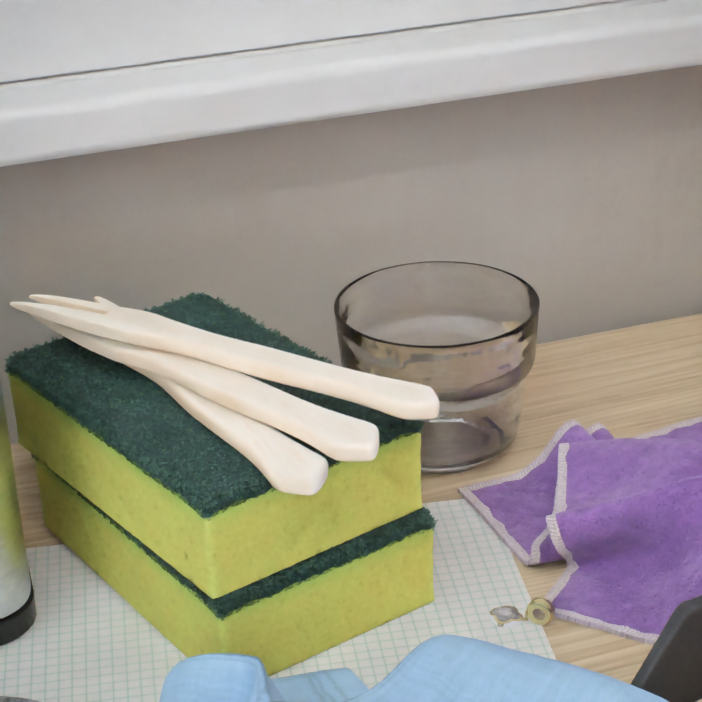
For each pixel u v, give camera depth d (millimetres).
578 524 670
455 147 841
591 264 894
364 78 772
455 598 677
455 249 864
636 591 668
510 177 857
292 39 792
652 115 869
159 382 667
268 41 789
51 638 663
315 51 785
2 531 643
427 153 837
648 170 881
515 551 701
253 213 820
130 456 632
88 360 695
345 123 817
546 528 710
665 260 907
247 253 828
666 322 892
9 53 753
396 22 805
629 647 644
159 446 629
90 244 800
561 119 853
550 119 851
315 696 619
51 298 705
